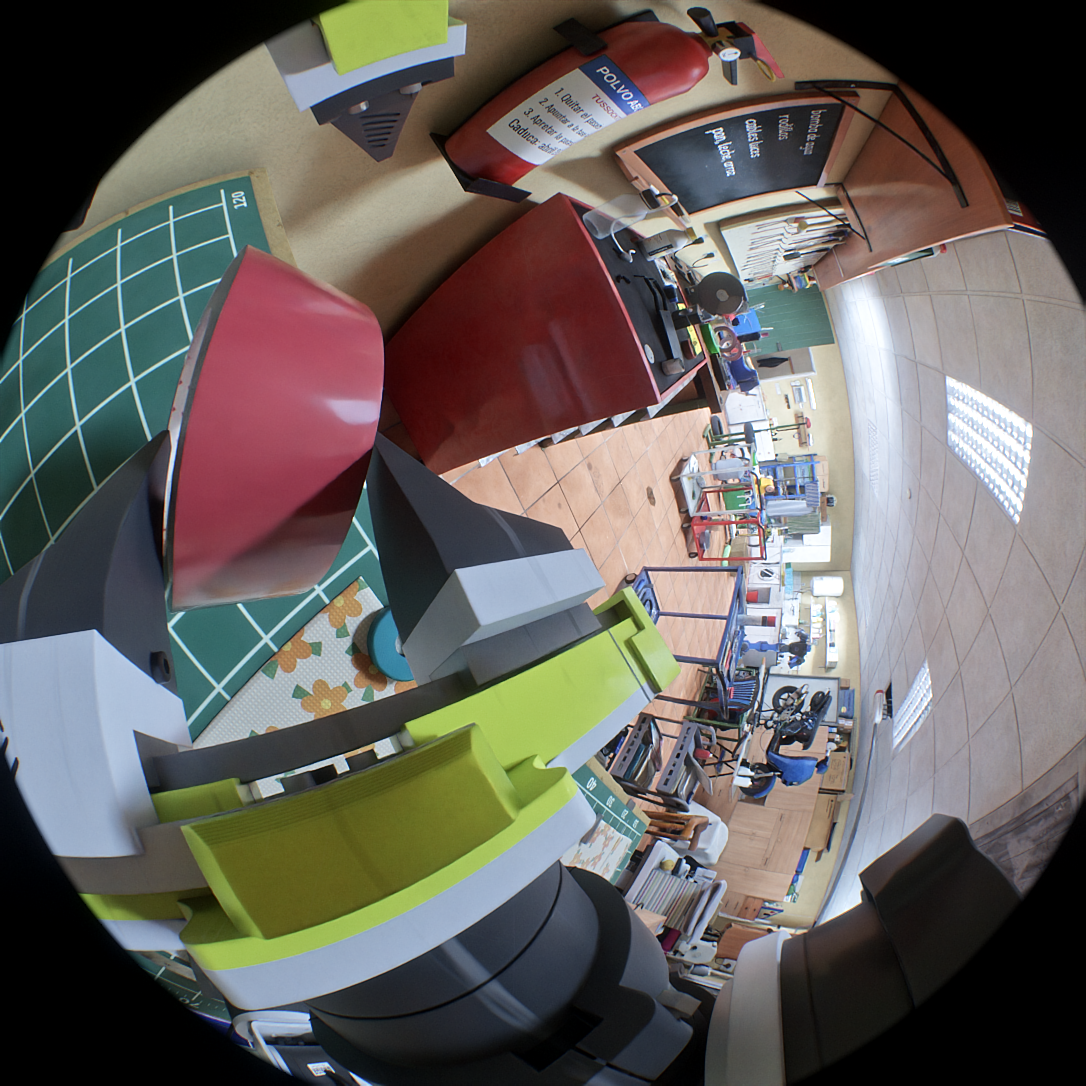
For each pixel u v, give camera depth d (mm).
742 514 5464
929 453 1586
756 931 842
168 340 82
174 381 95
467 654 59
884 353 2004
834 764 3051
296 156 91
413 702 52
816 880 1974
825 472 5033
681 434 3393
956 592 1245
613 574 2157
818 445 5134
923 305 894
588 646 81
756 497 2568
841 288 2476
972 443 893
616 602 103
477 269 514
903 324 1332
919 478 1897
